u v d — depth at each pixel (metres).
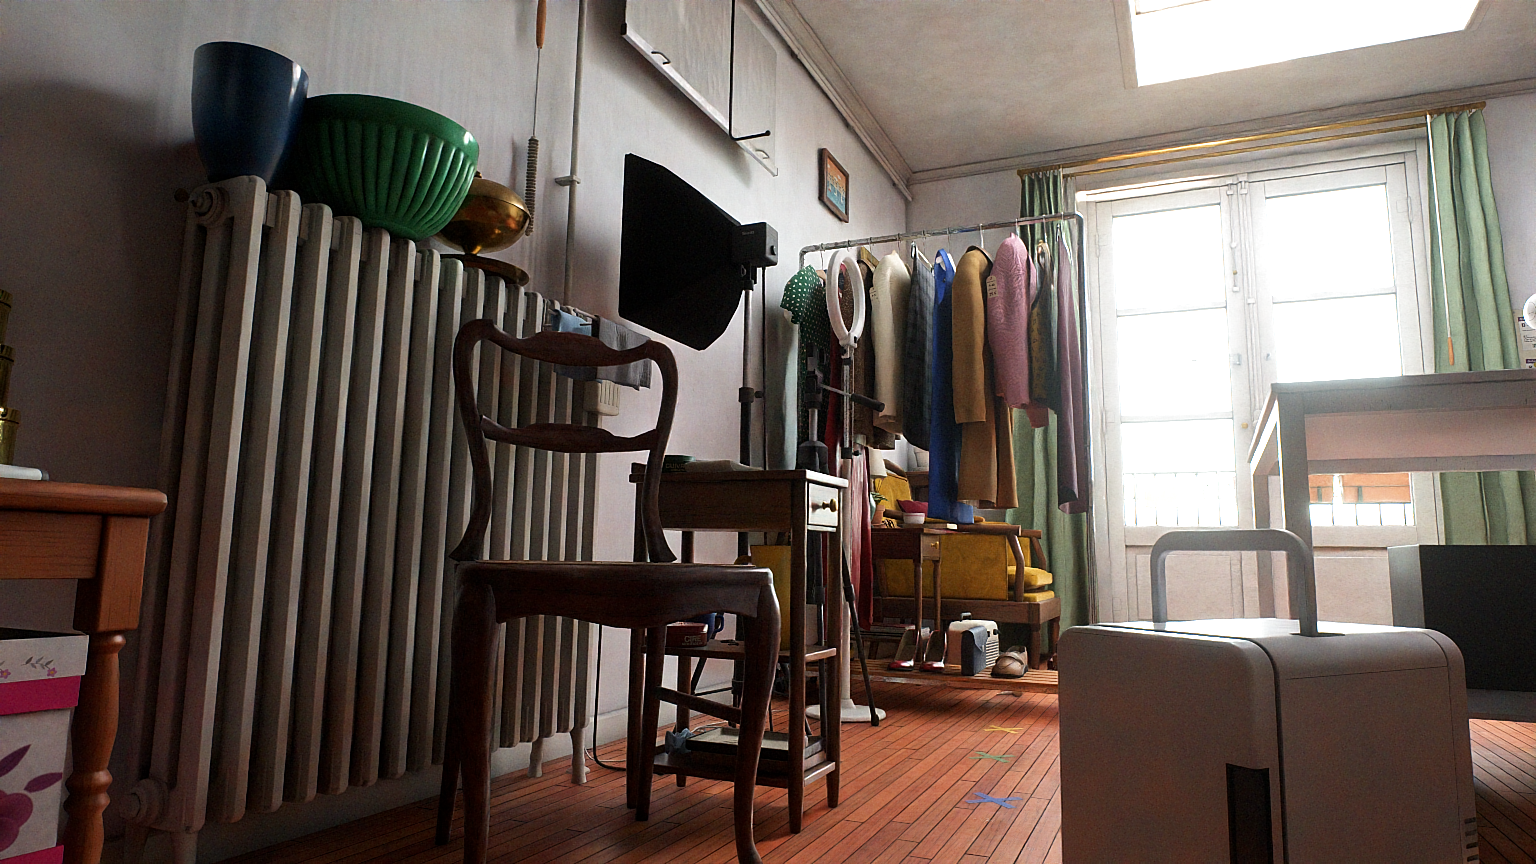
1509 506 3.610
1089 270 4.675
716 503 1.706
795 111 3.665
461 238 1.711
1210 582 4.258
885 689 3.287
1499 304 3.745
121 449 1.270
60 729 0.809
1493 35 3.641
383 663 1.417
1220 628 0.991
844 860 1.423
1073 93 4.190
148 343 1.311
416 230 1.494
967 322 2.881
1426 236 4.067
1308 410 1.602
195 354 1.246
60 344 1.205
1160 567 1.091
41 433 1.179
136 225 1.302
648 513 1.627
